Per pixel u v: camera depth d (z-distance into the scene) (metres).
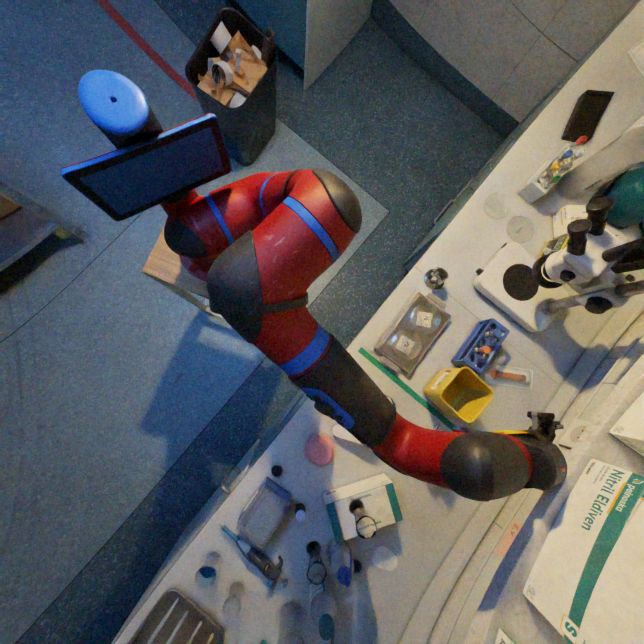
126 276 1.871
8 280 1.816
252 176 0.742
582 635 0.443
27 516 1.707
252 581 0.933
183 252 0.752
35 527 1.705
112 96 0.488
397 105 2.149
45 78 1.955
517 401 1.062
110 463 1.757
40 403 1.760
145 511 1.747
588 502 0.506
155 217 1.924
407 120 2.144
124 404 1.795
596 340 1.096
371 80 2.152
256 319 0.417
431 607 0.925
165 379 1.829
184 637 0.906
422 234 2.065
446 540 0.994
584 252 0.784
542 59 1.828
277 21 1.856
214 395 1.843
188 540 1.165
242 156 1.905
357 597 0.953
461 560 0.937
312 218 0.399
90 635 1.686
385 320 1.052
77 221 1.881
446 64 2.084
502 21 1.826
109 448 1.764
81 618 1.688
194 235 0.719
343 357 0.486
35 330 1.797
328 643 0.935
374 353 1.037
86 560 1.705
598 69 1.211
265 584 0.935
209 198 0.722
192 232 0.717
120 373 1.811
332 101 2.110
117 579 1.707
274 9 1.821
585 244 0.766
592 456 0.542
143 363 1.828
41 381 1.772
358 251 2.015
